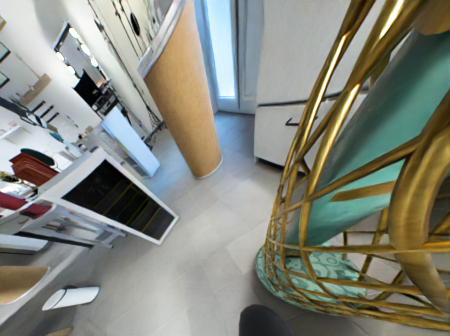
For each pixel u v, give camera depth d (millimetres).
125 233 2000
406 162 84
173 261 1207
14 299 2283
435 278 124
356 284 178
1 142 3764
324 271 541
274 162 1049
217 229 1130
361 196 238
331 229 345
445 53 139
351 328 579
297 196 921
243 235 973
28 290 2300
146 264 1384
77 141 3750
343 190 231
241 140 1630
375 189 226
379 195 238
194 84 1067
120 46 3348
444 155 78
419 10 90
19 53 3192
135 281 1333
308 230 363
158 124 3856
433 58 141
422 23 142
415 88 149
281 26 710
